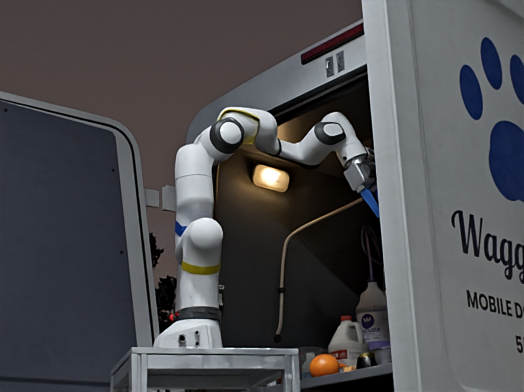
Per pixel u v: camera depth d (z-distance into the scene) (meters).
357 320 3.799
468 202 1.777
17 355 3.033
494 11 2.067
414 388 1.513
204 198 2.773
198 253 2.672
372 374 2.873
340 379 2.964
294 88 3.262
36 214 3.213
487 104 1.933
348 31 3.094
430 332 1.536
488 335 1.709
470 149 1.834
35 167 3.260
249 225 3.692
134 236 3.449
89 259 3.293
